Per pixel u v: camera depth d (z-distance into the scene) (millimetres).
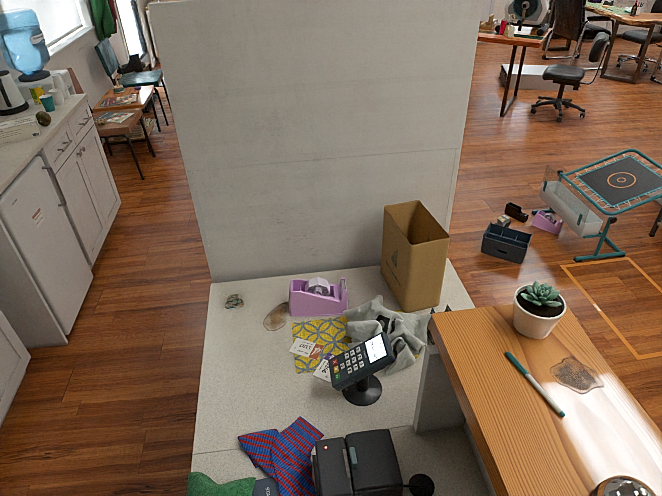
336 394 1129
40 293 2047
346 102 1212
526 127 4306
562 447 653
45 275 2088
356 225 1461
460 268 2643
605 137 4091
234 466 984
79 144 2572
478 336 835
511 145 3984
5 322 1892
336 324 1319
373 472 863
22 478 1686
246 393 1138
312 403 1110
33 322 2129
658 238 2817
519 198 3254
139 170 3607
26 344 2209
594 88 5236
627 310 2320
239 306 1394
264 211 1384
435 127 1290
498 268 2632
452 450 998
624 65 6039
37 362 2156
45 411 1932
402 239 1248
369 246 1521
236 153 1258
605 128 4261
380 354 1031
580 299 2400
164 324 2348
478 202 3225
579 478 614
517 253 2621
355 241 1500
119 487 1661
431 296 1334
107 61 4215
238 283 1481
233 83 1142
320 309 1338
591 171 2829
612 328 2224
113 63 4370
